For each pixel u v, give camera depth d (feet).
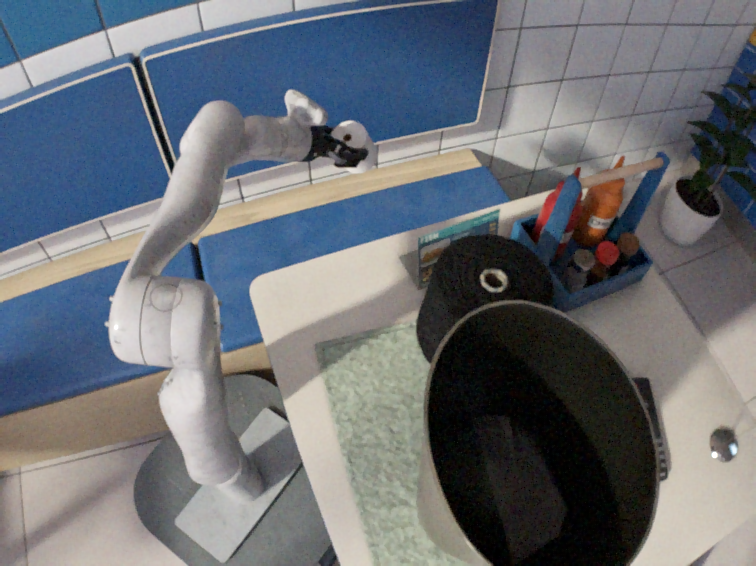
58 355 3.526
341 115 4.026
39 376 3.416
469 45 3.838
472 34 3.754
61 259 4.273
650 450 1.285
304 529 3.354
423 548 1.995
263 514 3.405
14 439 3.726
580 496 1.671
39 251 4.134
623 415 1.437
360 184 4.772
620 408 1.449
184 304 1.516
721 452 2.166
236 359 3.897
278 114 3.804
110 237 4.387
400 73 3.870
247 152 2.412
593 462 1.621
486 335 1.636
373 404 2.372
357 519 2.080
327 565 3.904
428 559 1.967
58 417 3.685
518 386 1.854
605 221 2.691
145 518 3.330
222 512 3.369
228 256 4.070
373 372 2.464
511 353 1.724
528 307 1.548
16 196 3.376
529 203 3.122
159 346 1.501
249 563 3.196
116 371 3.474
